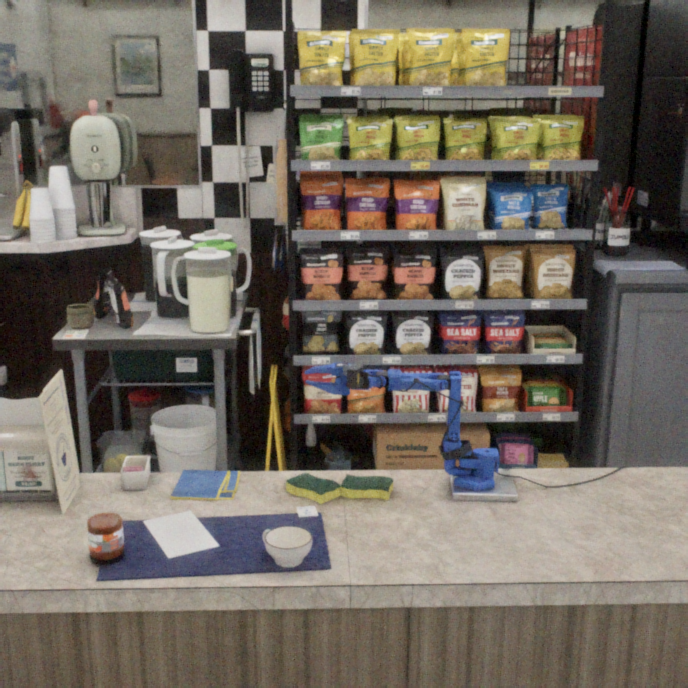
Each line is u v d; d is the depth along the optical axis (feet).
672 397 10.817
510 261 10.804
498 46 9.905
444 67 9.932
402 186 10.387
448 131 10.387
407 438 11.052
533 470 7.082
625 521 6.272
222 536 6.027
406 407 10.981
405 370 11.047
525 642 6.125
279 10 11.371
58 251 11.015
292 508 6.448
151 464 11.414
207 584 5.481
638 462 11.032
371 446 12.689
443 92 9.884
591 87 9.917
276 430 10.745
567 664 6.182
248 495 6.646
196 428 10.530
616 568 5.672
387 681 6.175
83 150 11.002
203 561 5.716
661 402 10.830
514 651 6.142
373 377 6.505
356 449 13.008
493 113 11.510
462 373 11.052
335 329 10.978
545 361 10.753
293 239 10.258
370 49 9.931
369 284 10.744
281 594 5.483
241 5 11.342
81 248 11.190
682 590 5.560
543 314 12.551
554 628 6.103
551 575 5.590
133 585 5.468
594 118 10.126
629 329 10.568
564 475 6.994
